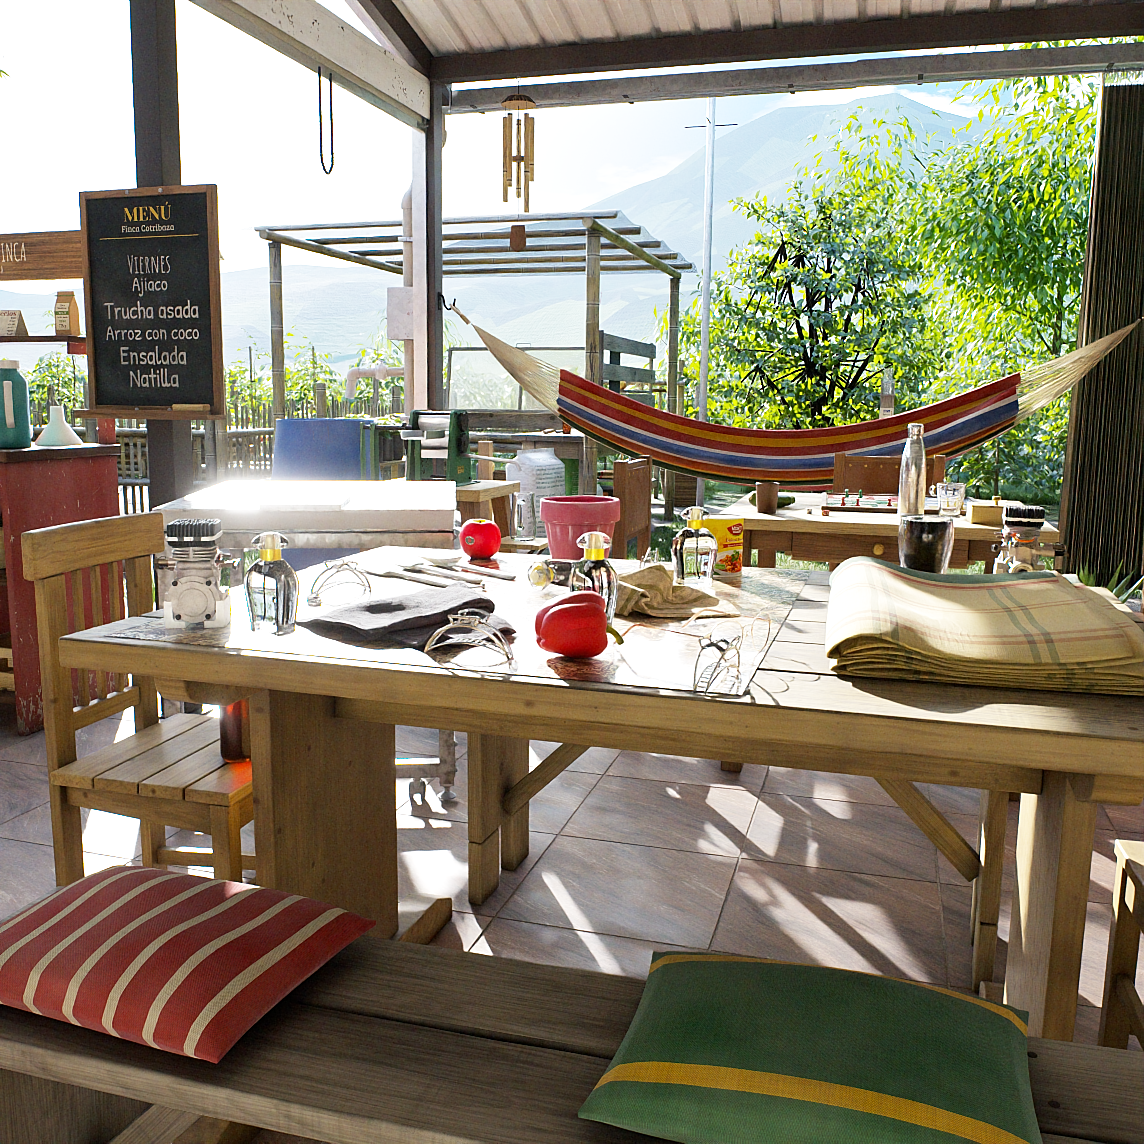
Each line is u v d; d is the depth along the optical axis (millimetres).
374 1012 1088
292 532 2701
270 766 1562
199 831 1716
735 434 5079
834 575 1594
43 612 1762
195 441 9013
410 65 5072
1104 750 982
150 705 2041
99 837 2591
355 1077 980
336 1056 1011
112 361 3428
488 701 1163
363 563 1937
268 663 1241
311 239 7983
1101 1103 950
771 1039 922
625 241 7391
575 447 7340
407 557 2015
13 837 2582
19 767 3067
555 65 4990
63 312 3532
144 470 13798
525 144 5084
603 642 1237
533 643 1322
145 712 2027
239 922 1125
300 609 1514
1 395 3286
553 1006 1100
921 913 2255
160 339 3366
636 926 2190
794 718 1065
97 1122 1215
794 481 4951
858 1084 864
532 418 9812
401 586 1707
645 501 3629
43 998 1030
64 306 3530
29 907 1177
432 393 5405
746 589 1716
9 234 3642
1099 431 4734
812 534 2946
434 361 5377
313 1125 938
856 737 1049
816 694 1111
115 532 1925
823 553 2945
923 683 1166
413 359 5486
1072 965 1261
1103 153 4619
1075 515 4786
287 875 1619
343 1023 1065
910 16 4583
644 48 4865
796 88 4886
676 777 3060
